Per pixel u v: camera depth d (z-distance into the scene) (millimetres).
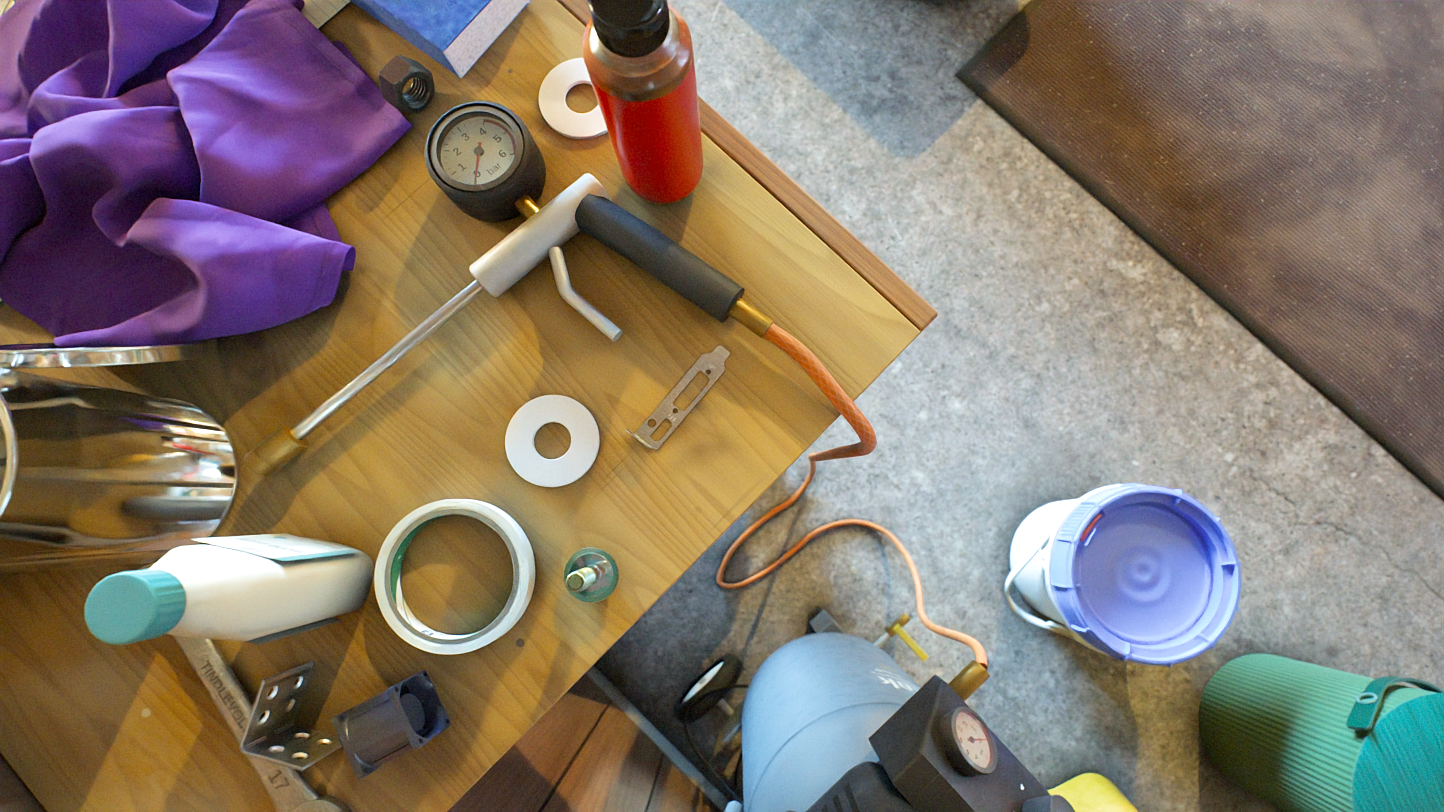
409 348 385
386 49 425
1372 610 1270
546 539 388
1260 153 1377
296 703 371
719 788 1222
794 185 415
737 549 1276
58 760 370
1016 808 533
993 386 1318
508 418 396
